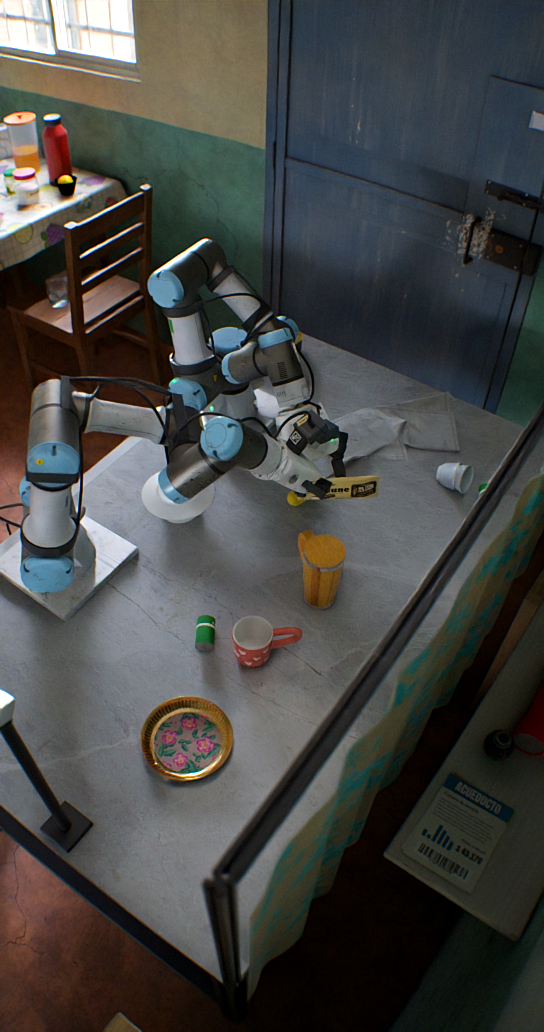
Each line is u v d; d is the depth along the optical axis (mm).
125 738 1200
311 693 1266
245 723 1225
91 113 2648
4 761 1163
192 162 2518
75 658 1299
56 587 1225
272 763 1178
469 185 1957
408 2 1724
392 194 2129
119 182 2730
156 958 1641
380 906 1736
